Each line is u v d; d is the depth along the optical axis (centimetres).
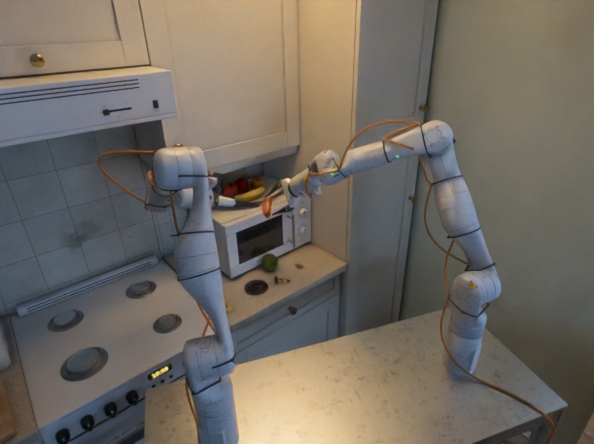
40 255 146.1
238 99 144.7
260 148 157.9
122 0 109.3
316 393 109.3
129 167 156.5
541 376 167.8
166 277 166.1
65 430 109.2
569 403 161.8
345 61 137.3
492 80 145.9
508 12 134.9
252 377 114.7
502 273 167.1
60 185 142.5
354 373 115.2
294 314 160.6
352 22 129.8
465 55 150.7
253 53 142.3
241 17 134.6
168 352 128.5
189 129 136.2
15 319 144.2
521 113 141.7
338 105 146.4
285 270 167.3
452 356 112.7
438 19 154.4
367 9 127.9
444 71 159.2
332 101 148.2
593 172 130.2
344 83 140.8
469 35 147.2
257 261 166.9
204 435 90.7
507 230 159.5
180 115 131.6
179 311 146.5
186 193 116.6
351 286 179.0
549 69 130.8
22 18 97.4
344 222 164.7
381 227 180.0
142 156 155.1
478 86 150.6
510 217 156.8
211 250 83.4
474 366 114.5
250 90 146.7
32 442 103.8
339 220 166.8
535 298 159.2
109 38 111.1
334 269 167.2
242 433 99.2
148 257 174.0
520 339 170.1
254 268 169.1
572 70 126.0
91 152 145.5
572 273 145.2
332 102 148.3
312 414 103.6
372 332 130.0
